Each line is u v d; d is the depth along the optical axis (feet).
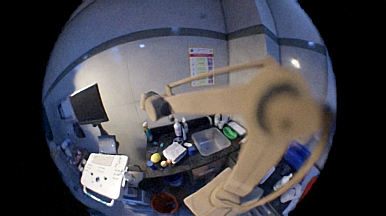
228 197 0.547
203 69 3.038
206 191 1.121
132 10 1.476
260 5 1.006
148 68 2.480
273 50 1.702
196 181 2.579
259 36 1.596
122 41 1.857
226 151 2.367
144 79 2.555
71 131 1.663
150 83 2.661
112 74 2.113
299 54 1.045
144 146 3.371
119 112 2.589
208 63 3.015
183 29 2.329
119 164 1.626
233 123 3.397
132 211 1.447
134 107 2.732
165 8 1.832
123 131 2.850
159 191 2.271
